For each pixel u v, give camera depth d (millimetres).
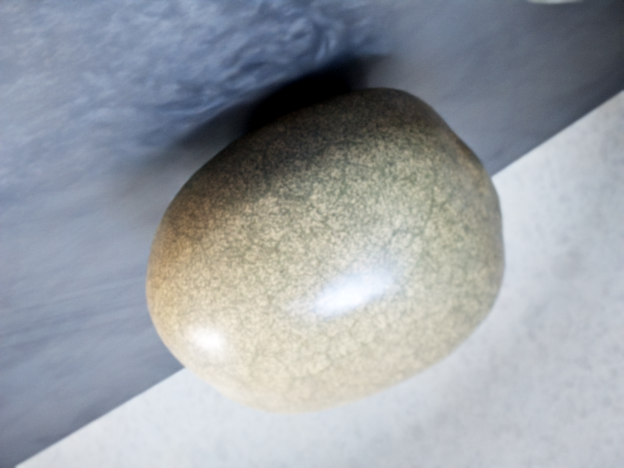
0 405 303
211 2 182
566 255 296
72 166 210
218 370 204
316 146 202
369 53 215
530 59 243
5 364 279
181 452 346
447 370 309
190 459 344
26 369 287
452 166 202
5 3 164
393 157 199
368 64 218
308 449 326
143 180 224
